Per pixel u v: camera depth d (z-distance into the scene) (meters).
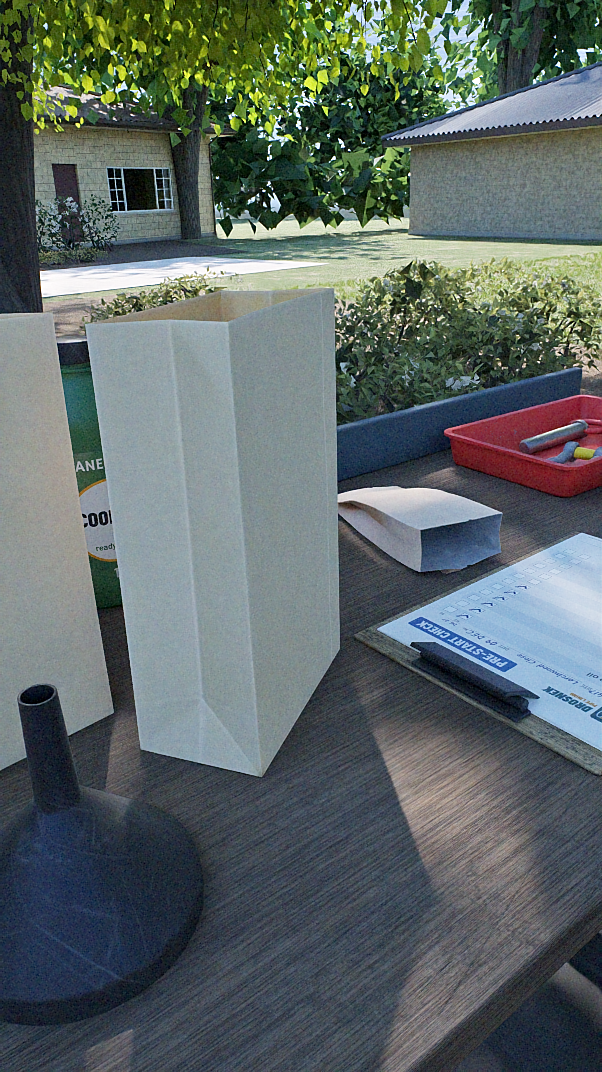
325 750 0.523
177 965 0.379
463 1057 0.359
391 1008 0.356
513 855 0.435
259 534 0.461
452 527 0.851
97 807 0.387
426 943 0.386
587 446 1.105
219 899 0.414
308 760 0.514
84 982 0.352
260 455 0.453
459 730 0.538
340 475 1.005
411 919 0.399
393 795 0.482
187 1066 0.335
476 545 0.807
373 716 0.555
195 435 0.438
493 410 1.157
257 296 0.535
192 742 0.513
